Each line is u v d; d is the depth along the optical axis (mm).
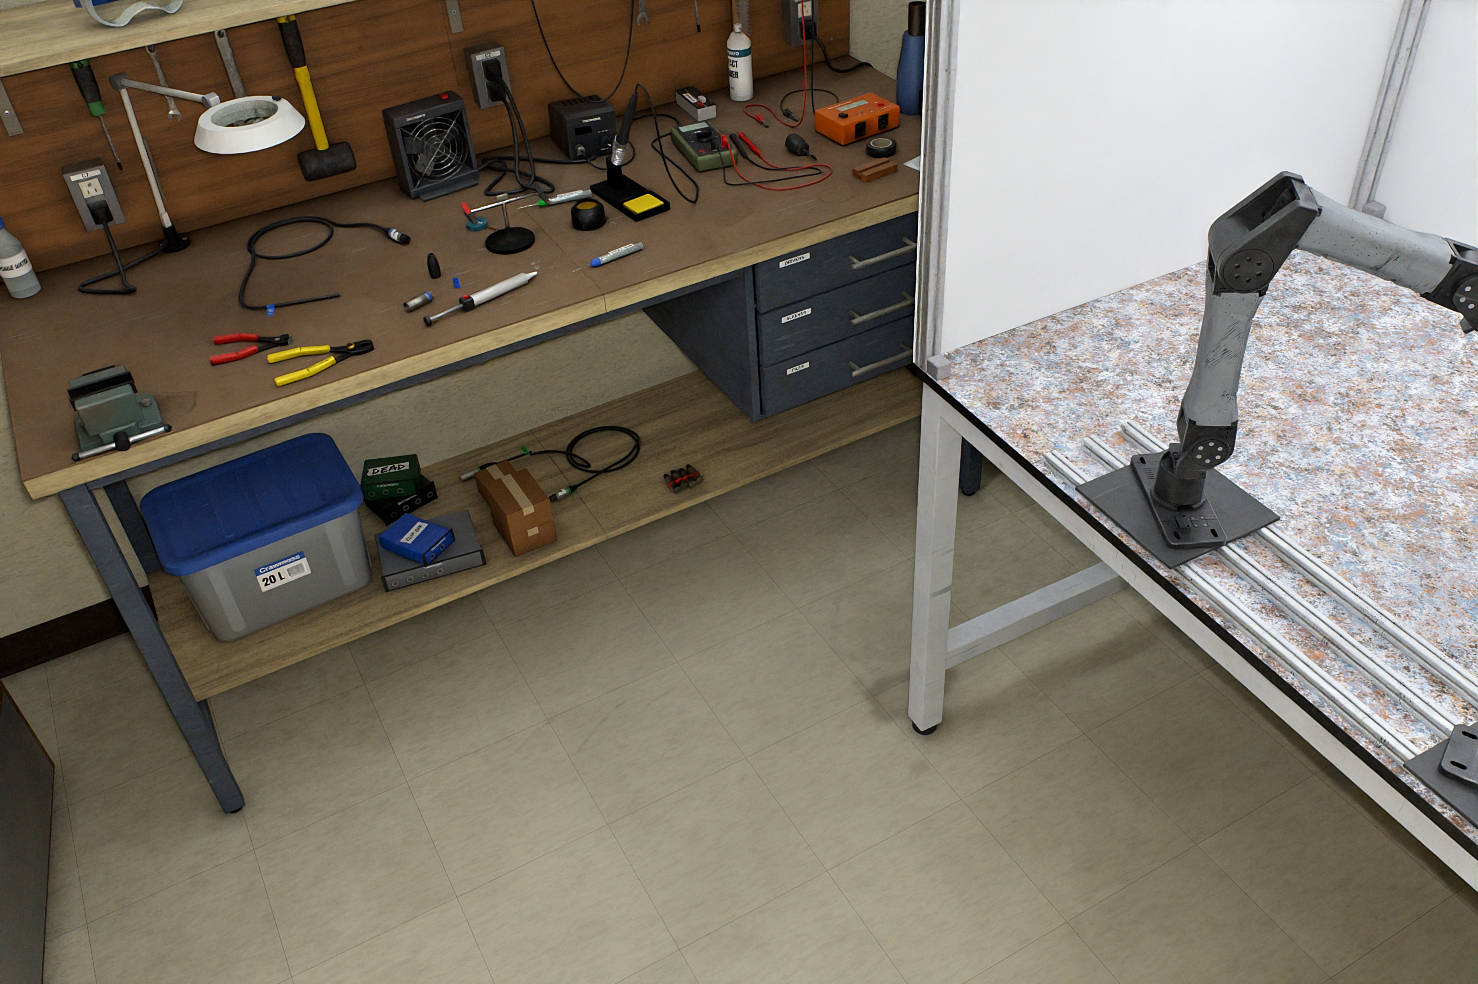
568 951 2211
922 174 1808
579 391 3169
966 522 3030
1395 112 2187
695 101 2747
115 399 1849
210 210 2456
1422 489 1715
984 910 2229
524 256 2312
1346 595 1543
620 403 3166
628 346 3168
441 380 2953
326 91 2443
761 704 2623
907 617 2795
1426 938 2143
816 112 2631
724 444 3011
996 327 2058
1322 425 1836
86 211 2302
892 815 2393
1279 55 2017
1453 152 2126
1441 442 1791
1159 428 1851
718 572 2941
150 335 2166
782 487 3170
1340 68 2102
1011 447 1838
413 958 2216
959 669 2669
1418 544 1633
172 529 2490
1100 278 2111
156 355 2115
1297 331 2028
